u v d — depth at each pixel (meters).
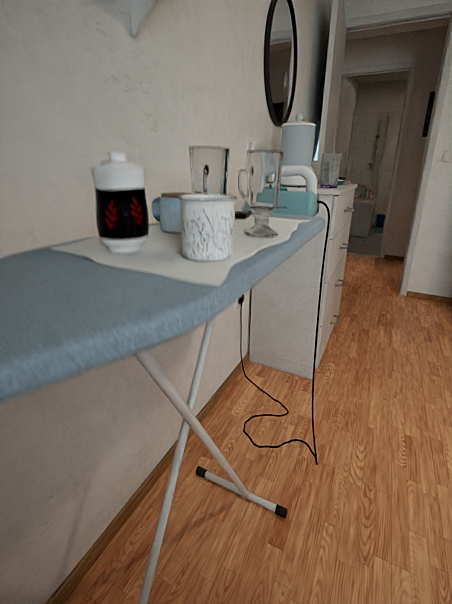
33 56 0.630
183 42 1.034
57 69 0.677
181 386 1.354
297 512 1.161
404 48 3.864
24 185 0.651
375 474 1.313
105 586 0.945
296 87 2.163
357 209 5.930
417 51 3.816
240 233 0.699
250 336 2.007
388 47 3.930
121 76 0.830
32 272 0.422
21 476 0.742
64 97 0.700
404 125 4.053
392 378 1.925
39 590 0.838
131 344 0.293
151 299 0.344
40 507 0.802
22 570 0.782
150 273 0.428
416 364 2.070
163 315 0.314
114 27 0.789
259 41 1.540
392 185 4.285
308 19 2.179
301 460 1.369
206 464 1.341
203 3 1.098
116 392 0.993
